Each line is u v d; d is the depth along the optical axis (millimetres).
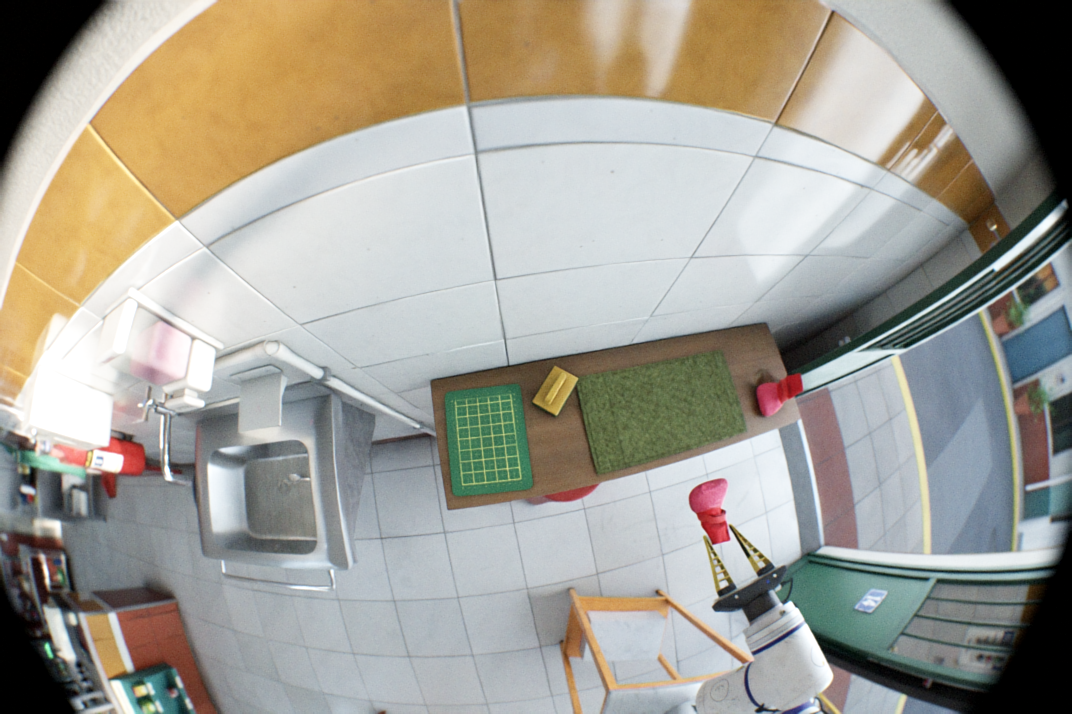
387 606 1226
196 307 291
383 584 1263
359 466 785
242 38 75
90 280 144
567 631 1096
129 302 196
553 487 671
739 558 1277
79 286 135
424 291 419
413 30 122
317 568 548
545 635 1195
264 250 262
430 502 1398
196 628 1010
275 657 1049
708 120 214
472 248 358
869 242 415
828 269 524
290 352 455
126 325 192
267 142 160
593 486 1000
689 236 393
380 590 1252
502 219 322
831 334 1041
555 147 243
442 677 1107
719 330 790
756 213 348
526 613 1233
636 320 646
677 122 219
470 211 302
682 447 690
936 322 457
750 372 751
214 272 256
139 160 98
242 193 190
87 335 200
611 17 128
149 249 177
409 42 130
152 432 676
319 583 1241
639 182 293
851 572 835
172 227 176
